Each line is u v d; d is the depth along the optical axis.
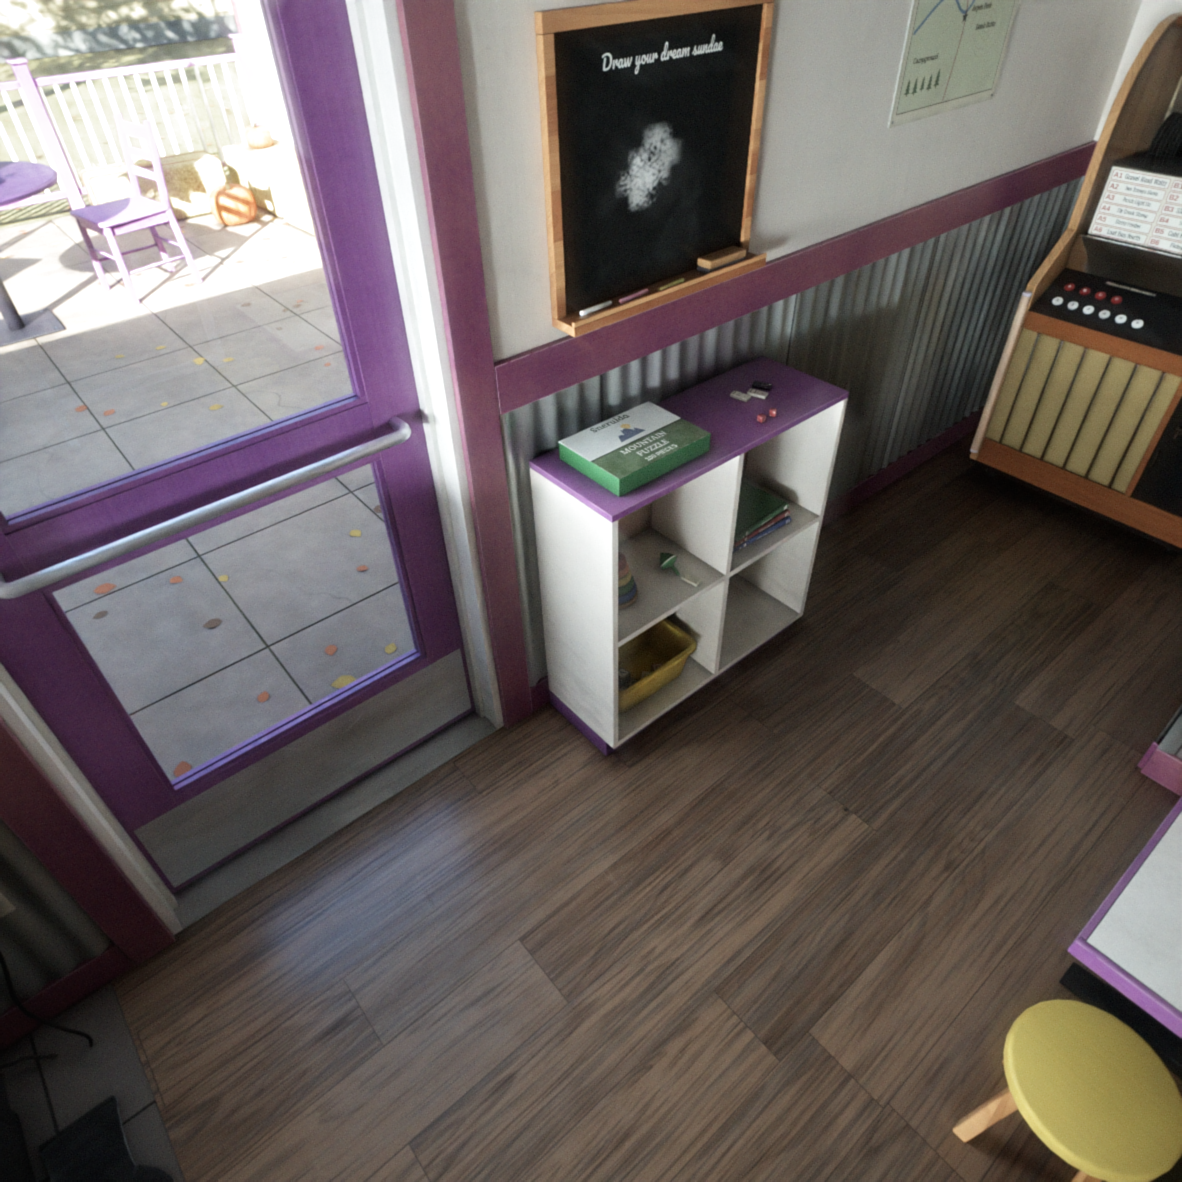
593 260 1.616
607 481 1.659
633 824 2.000
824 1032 1.627
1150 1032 1.571
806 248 2.045
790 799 2.042
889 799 2.035
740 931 1.788
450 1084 1.573
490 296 1.515
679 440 1.729
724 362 2.066
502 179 1.410
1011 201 2.599
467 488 1.718
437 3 1.181
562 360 1.688
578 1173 1.459
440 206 1.342
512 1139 1.501
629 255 1.671
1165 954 1.218
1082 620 2.503
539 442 1.784
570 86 1.393
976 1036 1.614
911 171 2.190
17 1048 1.634
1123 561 2.712
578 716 2.187
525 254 1.519
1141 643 2.422
